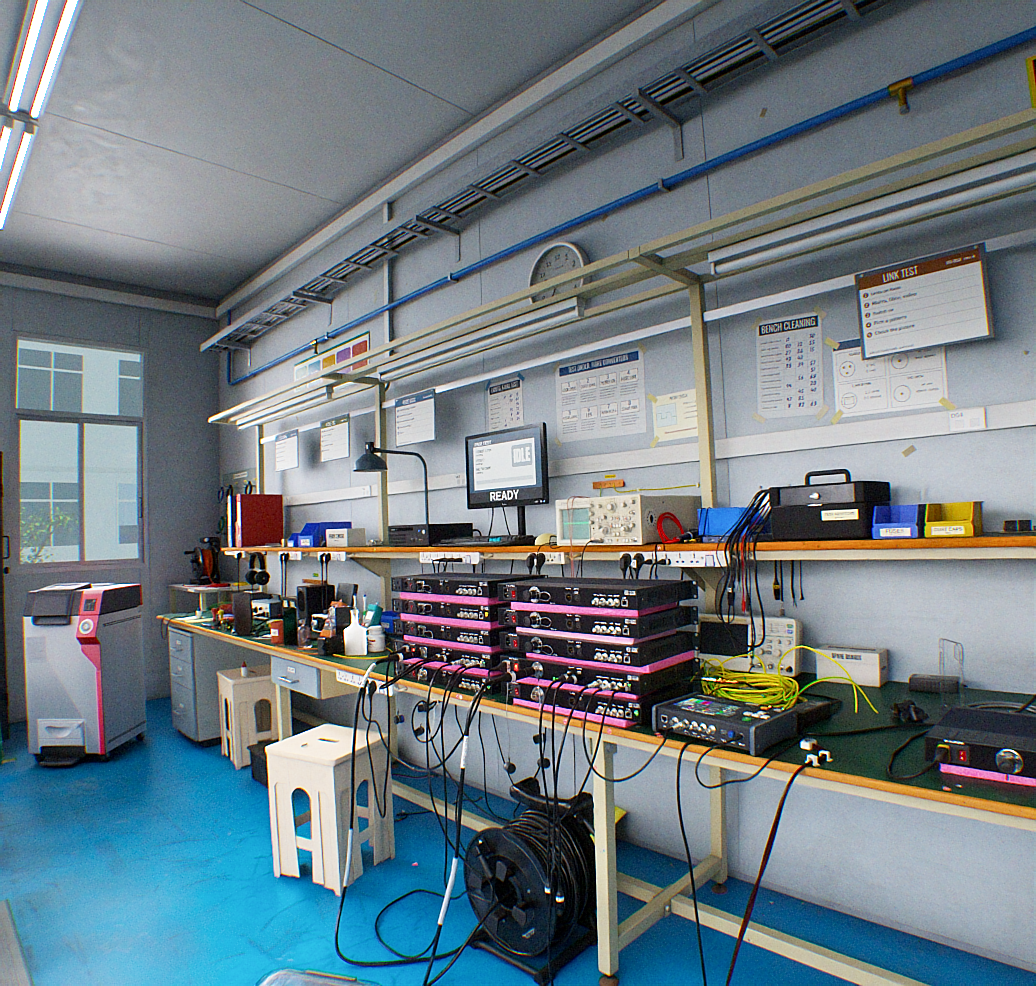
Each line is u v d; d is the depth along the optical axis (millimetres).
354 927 1876
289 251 4329
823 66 1870
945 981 1486
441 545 2541
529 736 2737
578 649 1568
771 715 1304
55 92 2577
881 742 1249
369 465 2748
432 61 2598
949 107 1634
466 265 3034
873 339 1690
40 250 4034
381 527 3296
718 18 2114
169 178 3338
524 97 2701
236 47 2430
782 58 1960
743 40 2052
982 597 1597
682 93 2116
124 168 3201
